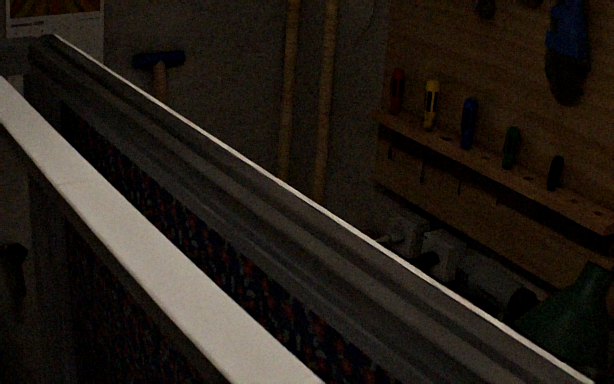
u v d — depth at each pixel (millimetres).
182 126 717
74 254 1086
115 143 769
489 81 1561
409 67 1755
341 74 2037
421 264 1797
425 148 1698
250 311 680
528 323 1157
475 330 438
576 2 1289
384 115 1757
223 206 621
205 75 2134
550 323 1133
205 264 738
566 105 1408
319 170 2051
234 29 2132
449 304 463
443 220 1738
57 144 611
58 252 1105
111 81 836
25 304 2077
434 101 1651
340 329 498
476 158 1548
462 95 1631
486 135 1591
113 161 897
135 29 1986
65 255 1113
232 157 655
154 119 745
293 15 2040
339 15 2011
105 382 1073
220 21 2102
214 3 2078
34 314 2103
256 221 563
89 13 1896
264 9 2158
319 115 2002
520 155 1522
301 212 566
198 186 631
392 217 1860
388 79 1822
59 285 1126
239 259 681
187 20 2054
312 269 514
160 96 2033
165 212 795
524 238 1545
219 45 2126
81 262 1064
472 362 409
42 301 1129
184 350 395
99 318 1040
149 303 424
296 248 526
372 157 1988
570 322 1123
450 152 1595
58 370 1169
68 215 523
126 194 878
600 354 1123
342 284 489
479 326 442
